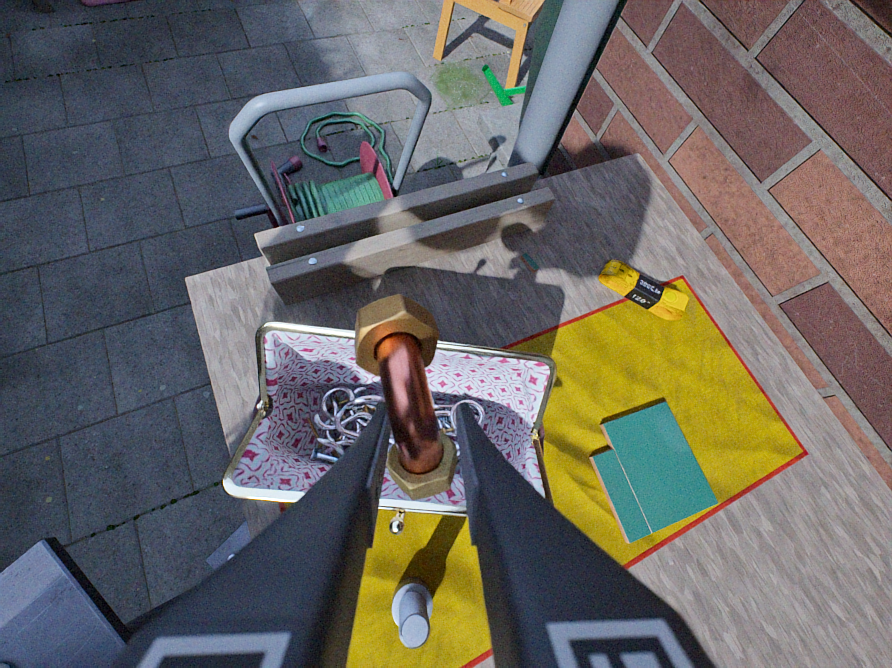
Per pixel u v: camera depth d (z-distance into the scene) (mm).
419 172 1554
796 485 363
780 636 314
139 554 977
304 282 339
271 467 239
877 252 327
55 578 240
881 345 346
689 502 337
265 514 298
